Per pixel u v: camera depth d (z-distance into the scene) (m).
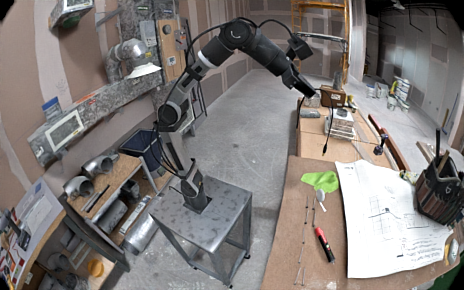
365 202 0.580
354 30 5.290
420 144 1.936
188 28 2.250
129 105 1.706
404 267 0.264
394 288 0.245
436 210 0.323
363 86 5.131
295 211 0.628
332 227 0.541
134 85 1.409
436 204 0.322
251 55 0.334
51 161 0.891
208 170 2.054
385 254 0.357
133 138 1.741
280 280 0.419
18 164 0.555
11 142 0.480
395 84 3.592
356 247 0.406
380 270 0.320
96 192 1.101
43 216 0.499
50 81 0.760
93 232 1.315
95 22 0.958
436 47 1.830
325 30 4.843
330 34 4.802
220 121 3.041
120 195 1.517
